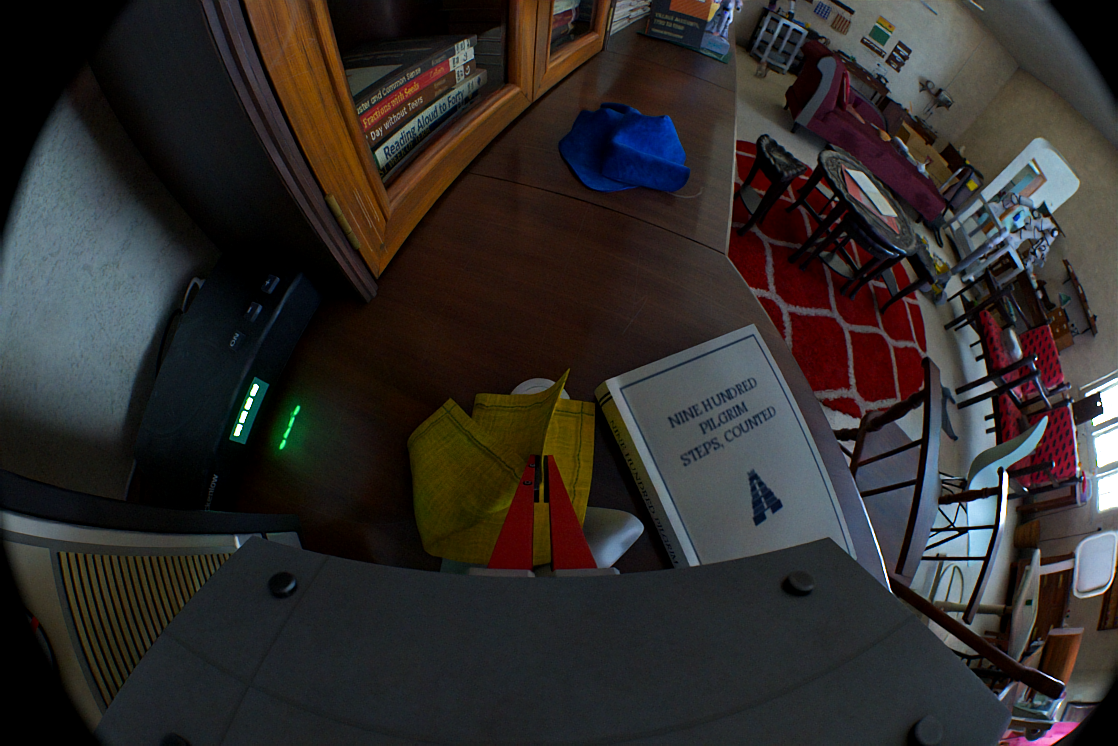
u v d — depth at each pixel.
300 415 0.200
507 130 0.321
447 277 0.249
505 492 0.153
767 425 0.213
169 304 0.173
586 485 0.187
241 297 0.174
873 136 1.717
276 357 0.189
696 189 0.323
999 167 1.650
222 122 0.067
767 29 2.731
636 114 0.276
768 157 1.090
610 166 0.299
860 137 1.753
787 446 0.210
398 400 0.215
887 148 1.716
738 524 0.190
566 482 0.191
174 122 0.054
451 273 0.251
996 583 1.062
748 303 0.280
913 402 0.578
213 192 0.122
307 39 0.067
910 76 2.085
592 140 0.306
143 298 0.135
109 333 0.098
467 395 0.223
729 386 0.218
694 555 0.181
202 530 0.075
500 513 0.179
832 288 1.463
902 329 1.499
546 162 0.307
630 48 0.479
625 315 0.258
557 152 0.314
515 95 0.292
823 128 1.879
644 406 0.206
